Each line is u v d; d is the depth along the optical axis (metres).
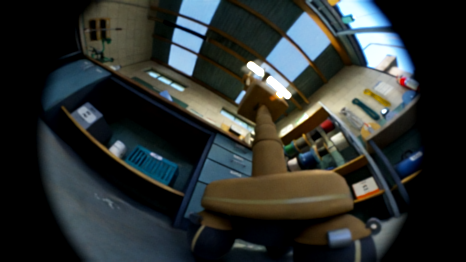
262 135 0.466
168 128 1.108
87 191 0.157
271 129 0.512
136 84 0.716
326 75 1.650
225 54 1.983
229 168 0.828
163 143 1.228
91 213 0.095
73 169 0.171
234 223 0.245
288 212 0.126
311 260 0.068
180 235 0.322
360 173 0.680
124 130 0.978
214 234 0.197
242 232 0.203
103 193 0.257
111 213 0.170
